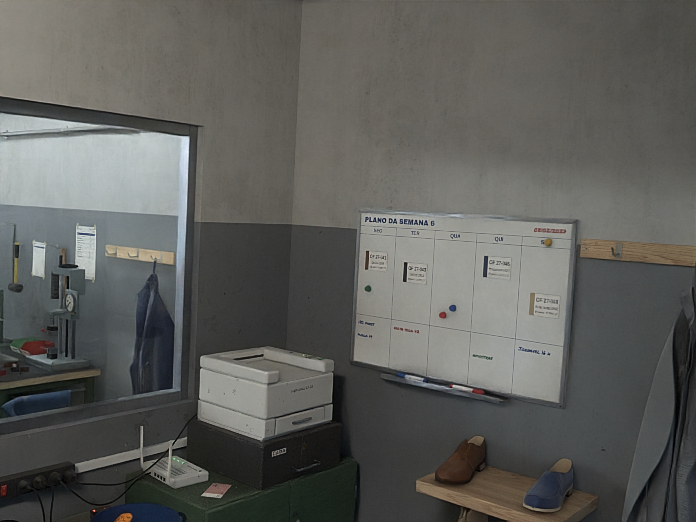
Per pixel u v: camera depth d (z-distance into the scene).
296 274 3.216
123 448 2.656
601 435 2.381
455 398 2.726
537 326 2.502
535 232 2.500
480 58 2.629
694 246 2.173
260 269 3.106
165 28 2.644
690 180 2.192
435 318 2.759
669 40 2.219
